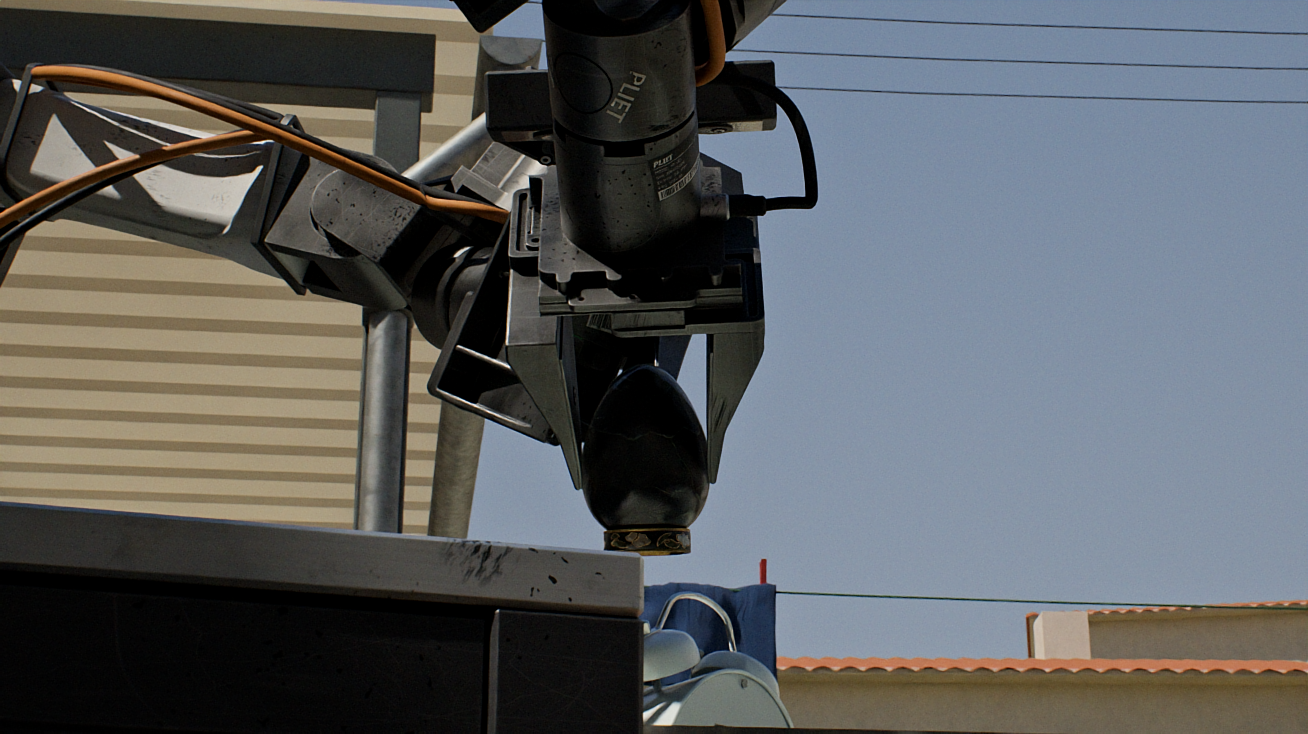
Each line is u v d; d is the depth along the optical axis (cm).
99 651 57.0
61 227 523.2
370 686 58.6
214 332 575.4
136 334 575.7
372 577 59.4
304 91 444.9
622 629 60.8
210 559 58.4
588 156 98.8
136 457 649.5
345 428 634.0
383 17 452.8
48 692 56.3
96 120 130.8
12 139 130.3
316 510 690.1
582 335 116.5
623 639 60.7
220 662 57.7
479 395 112.9
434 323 123.2
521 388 110.3
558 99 98.3
